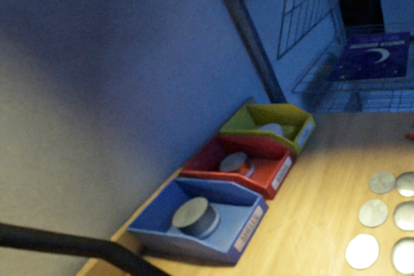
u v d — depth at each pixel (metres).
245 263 0.417
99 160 0.416
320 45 1.234
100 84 0.421
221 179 0.500
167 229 0.478
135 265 0.179
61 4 0.372
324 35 1.278
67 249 0.151
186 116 0.573
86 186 0.397
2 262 0.303
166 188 0.480
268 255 0.424
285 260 0.414
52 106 0.362
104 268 0.393
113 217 0.431
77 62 0.391
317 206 0.491
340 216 0.468
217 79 0.658
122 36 0.454
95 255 0.162
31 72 0.340
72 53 0.385
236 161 0.550
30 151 0.337
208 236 0.458
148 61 0.497
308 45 1.122
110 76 0.435
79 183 0.389
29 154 0.336
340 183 0.530
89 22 0.407
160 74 0.519
